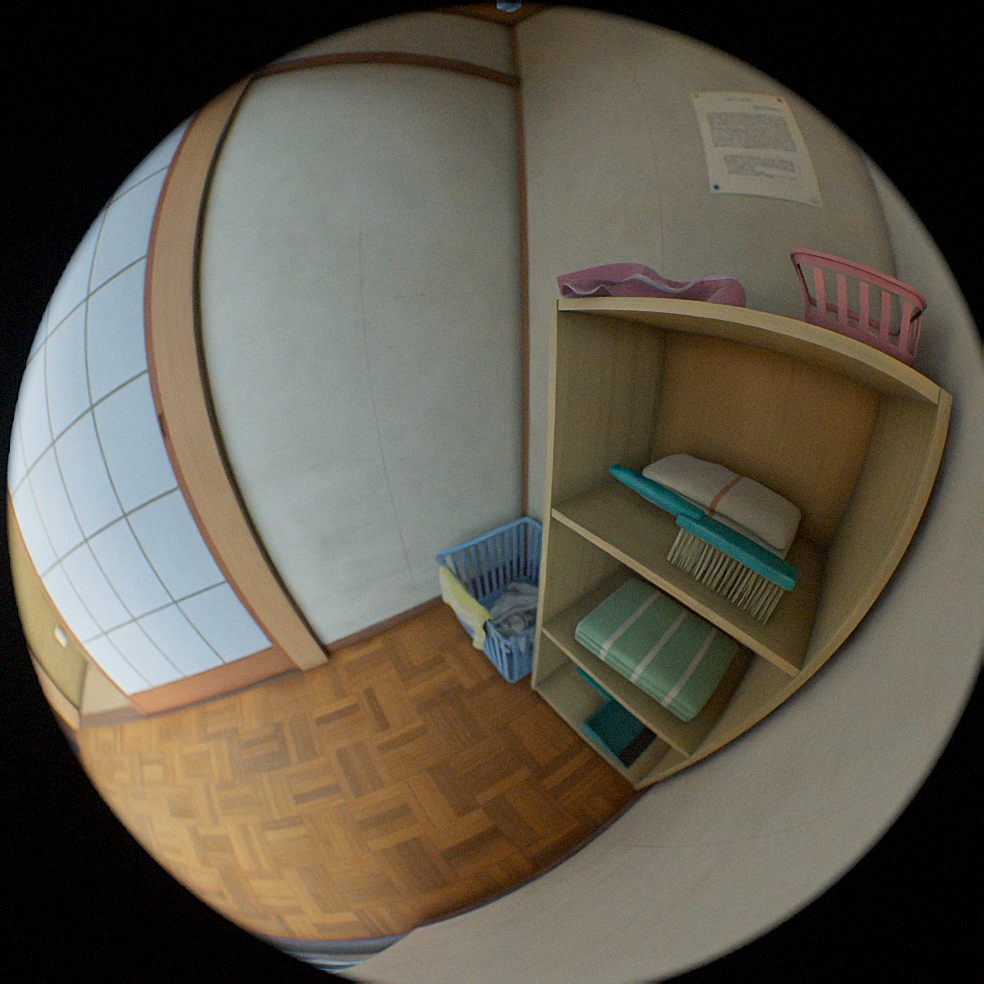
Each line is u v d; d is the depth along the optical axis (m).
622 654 0.473
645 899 0.073
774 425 0.357
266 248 0.337
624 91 0.171
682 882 0.070
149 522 0.368
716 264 0.330
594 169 0.381
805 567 0.298
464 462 0.874
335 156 0.285
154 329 0.233
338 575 0.768
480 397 0.814
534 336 0.758
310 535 0.677
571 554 0.546
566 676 0.772
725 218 0.266
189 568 0.470
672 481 0.403
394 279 0.541
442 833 0.409
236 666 0.615
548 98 0.287
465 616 0.752
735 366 0.379
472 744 0.627
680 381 0.476
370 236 0.456
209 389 0.399
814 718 0.123
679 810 0.219
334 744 0.575
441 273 0.593
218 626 0.557
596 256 0.508
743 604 0.269
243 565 0.550
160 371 0.283
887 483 0.133
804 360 0.274
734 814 0.114
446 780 0.536
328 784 0.468
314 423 0.584
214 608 0.540
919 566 0.067
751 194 0.197
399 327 0.604
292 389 0.523
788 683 0.191
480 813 0.463
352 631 0.868
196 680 0.521
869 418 0.208
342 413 0.616
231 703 0.581
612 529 0.403
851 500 0.255
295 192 0.296
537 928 0.087
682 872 0.084
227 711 0.550
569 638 0.571
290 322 0.456
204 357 0.363
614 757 0.545
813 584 0.269
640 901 0.073
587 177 0.406
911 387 0.060
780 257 0.232
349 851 0.315
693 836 0.131
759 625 0.240
